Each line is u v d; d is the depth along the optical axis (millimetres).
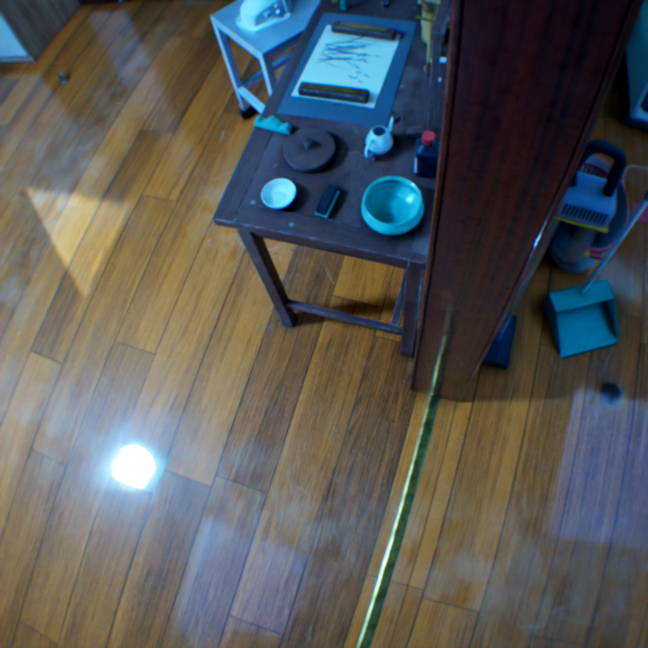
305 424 1844
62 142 2526
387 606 1586
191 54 2649
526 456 1712
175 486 1809
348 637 1560
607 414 1725
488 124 616
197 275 2114
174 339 2021
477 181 725
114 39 2820
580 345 1825
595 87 501
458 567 1606
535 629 1492
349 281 2027
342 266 2054
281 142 1353
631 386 1748
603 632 1450
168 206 2264
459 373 1523
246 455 1825
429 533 1660
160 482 1820
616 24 419
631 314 1847
